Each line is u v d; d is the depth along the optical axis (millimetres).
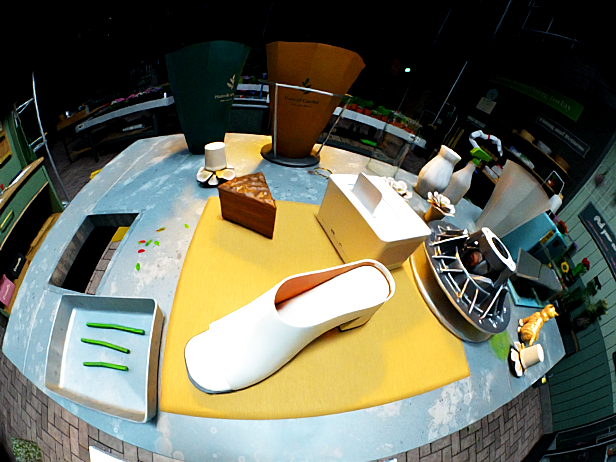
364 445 190
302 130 383
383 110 2066
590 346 825
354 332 265
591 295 906
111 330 166
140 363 165
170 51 3928
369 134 2546
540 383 1314
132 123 1630
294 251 309
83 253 281
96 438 431
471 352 300
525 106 1262
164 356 183
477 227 609
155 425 139
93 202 245
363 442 192
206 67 198
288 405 198
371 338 267
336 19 5423
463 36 1554
